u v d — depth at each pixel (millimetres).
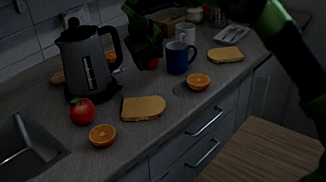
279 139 723
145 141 730
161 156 823
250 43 1073
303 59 368
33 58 1061
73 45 797
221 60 969
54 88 1023
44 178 683
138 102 839
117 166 678
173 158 878
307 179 469
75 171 686
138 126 782
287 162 658
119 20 1256
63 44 806
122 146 729
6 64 999
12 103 990
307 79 372
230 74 915
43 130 832
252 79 1078
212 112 932
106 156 710
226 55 985
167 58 946
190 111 797
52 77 1065
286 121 1659
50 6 1015
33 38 1026
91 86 866
